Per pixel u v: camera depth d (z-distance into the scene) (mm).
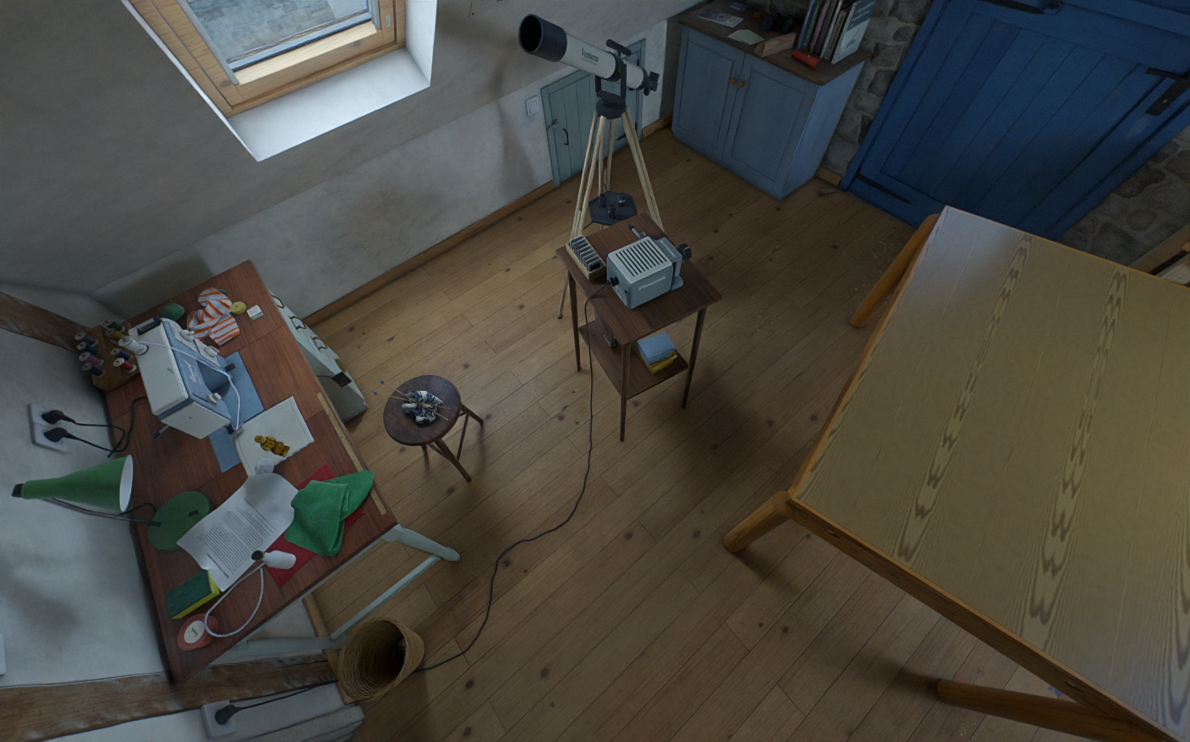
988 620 1009
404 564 1849
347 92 1707
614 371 1829
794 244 2633
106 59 938
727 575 1756
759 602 1702
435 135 2272
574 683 1607
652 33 2708
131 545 1213
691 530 1850
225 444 1347
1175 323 1369
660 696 1573
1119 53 1687
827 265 2536
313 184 2043
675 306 1400
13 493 906
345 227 2290
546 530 1885
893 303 1476
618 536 1855
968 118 2159
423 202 2478
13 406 1170
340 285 2490
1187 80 1571
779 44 2307
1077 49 1768
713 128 2879
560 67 2445
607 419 2130
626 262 1319
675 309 1394
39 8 783
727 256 2617
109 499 962
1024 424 1235
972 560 1072
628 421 2118
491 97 2285
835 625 1650
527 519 1913
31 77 885
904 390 1309
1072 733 1087
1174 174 1751
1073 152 1944
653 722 1537
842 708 1526
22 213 1201
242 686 1226
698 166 3055
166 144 1270
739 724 1521
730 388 2175
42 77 897
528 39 1273
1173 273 1481
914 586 1118
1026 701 1200
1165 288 1436
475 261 2719
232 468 1306
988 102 2068
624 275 1300
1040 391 1282
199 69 1308
